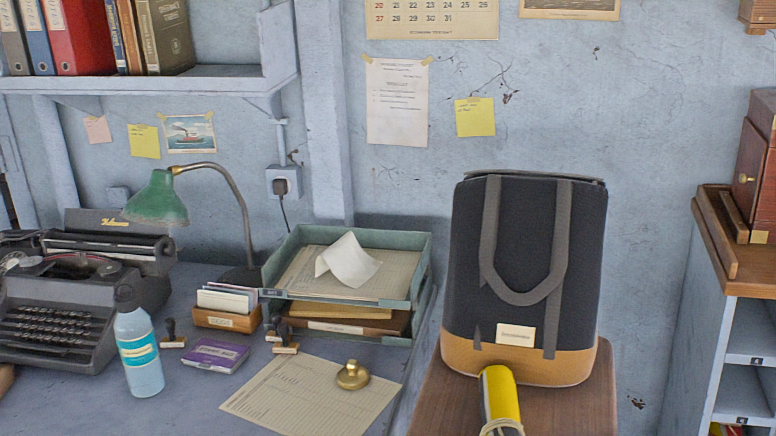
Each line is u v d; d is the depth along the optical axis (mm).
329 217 1701
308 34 1514
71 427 1236
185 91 1449
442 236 1741
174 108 1765
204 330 1511
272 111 1632
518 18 1472
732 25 1376
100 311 1439
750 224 1333
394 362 1379
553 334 1136
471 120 1593
